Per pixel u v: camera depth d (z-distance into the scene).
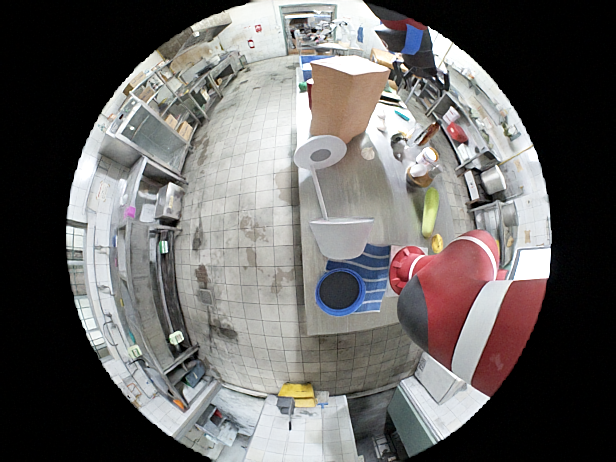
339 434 0.437
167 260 1.200
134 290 0.568
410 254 0.439
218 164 1.456
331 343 1.219
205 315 1.291
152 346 0.524
